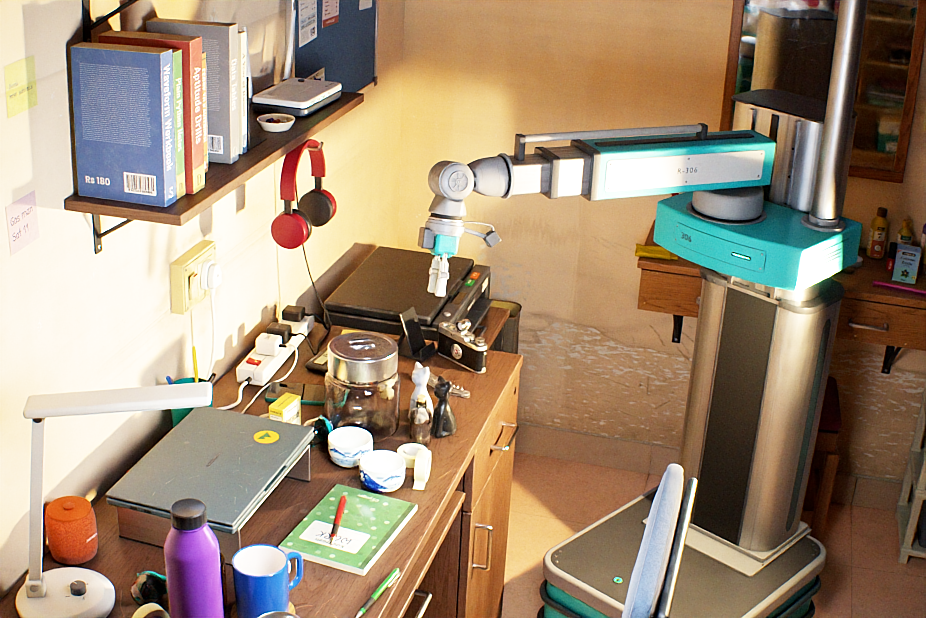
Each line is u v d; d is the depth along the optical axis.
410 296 2.883
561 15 3.245
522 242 3.514
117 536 1.944
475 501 2.388
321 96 2.357
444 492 2.129
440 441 2.292
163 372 2.254
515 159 2.230
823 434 3.135
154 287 2.173
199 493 1.907
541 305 3.571
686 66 3.209
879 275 3.077
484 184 2.185
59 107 1.782
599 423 3.663
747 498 2.770
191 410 2.203
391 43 3.283
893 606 3.078
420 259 3.101
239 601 1.744
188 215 1.811
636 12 3.191
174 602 1.603
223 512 1.862
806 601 2.860
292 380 2.488
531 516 3.434
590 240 3.459
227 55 1.955
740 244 2.339
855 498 3.526
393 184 3.492
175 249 2.233
